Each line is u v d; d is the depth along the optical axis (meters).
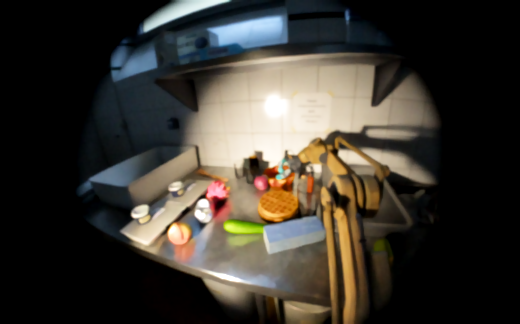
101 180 0.875
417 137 0.823
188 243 0.595
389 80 0.639
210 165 1.291
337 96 0.865
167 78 0.862
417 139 0.827
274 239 0.518
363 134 0.907
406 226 0.499
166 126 1.249
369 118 0.863
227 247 0.573
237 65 0.848
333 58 0.752
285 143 1.055
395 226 0.507
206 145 1.223
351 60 0.735
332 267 0.248
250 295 0.988
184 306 1.232
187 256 0.542
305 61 0.793
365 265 0.251
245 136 1.108
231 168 1.201
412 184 0.911
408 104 0.773
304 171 1.100
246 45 0.889
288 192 0.869
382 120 0.848
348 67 0.791
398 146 0.875
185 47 0.818
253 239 0.600
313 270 0.473
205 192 0.904
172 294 1.324
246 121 1.063
